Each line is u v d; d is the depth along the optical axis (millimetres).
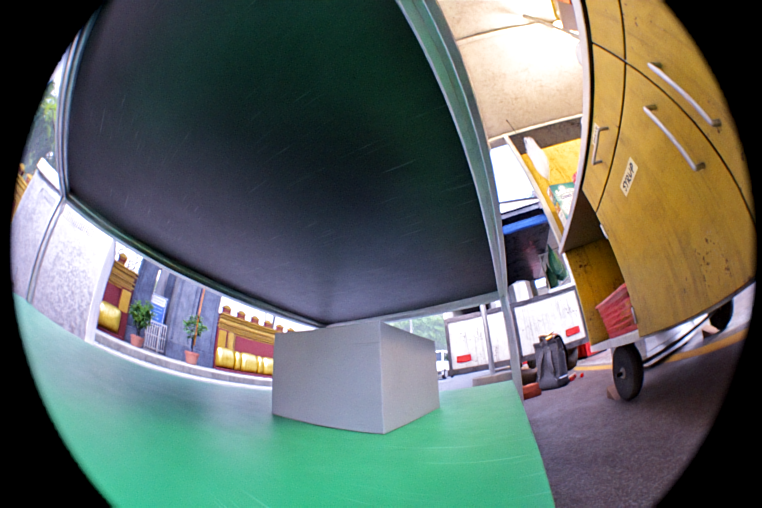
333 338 424
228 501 61
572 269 981
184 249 726
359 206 599
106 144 264
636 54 124
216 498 59
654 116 152
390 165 489
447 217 650
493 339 2293
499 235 654
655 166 221
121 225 542
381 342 381
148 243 668
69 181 261
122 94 194
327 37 253
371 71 310
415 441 251
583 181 607
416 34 233
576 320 1888
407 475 142
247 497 74
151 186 436
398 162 483
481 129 360
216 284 995
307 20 222
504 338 2237
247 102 326
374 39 262
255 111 346
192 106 298
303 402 388
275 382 441
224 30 198
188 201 516
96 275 624
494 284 1127
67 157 189
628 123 258
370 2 208
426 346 575
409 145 445
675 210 190
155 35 139
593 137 430
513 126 1502
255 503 70
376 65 301
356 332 408
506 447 164
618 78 215
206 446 134
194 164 417
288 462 156
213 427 203
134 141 304
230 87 292
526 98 1277
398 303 1284
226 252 761
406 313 1421
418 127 408
